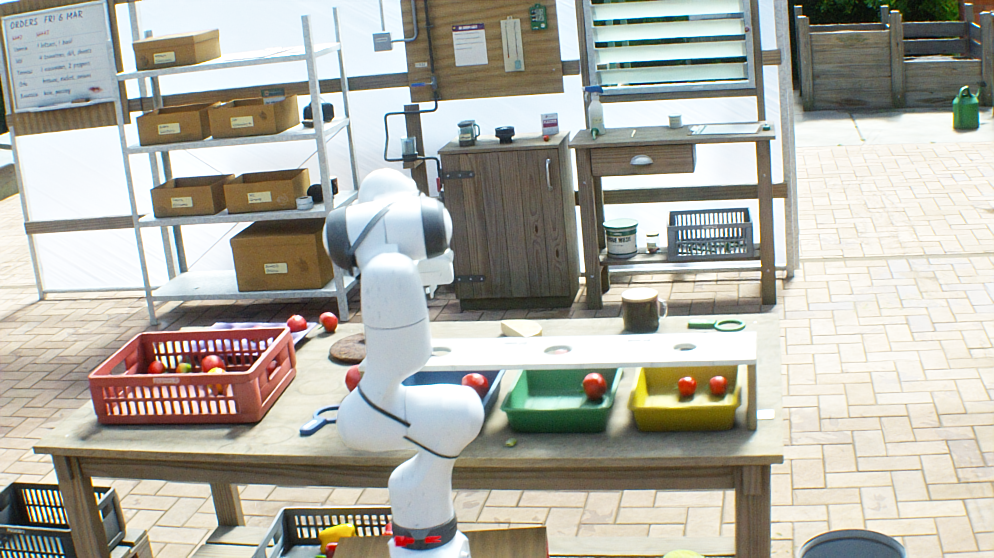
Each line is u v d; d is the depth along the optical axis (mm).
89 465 2530
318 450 2370
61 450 2488
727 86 5615
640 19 12409
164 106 6216
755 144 5263
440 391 2061
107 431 2555
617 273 6020
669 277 6027
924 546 3260
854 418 4169
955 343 4742
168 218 5912
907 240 6250
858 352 4776
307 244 5796
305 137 5603
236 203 5822
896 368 4574
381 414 2034
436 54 5816
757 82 5586
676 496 3767
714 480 2229
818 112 10301
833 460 3873
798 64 11137
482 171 5559
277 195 5780
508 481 2319
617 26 5637
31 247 6708
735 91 5622
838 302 5408
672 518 3626
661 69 5662
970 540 3249
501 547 2285
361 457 2327
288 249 5823
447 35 5776
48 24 6189
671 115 5568
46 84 6299
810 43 10235
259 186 5779
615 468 2263
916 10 11802
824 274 5830
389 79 5918
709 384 2431
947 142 8645
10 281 7307
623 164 5406
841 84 10283
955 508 3445
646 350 2313
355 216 2020
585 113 5808
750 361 2214
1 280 7361
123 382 2543
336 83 5981
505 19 5694
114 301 6604
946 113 9822
